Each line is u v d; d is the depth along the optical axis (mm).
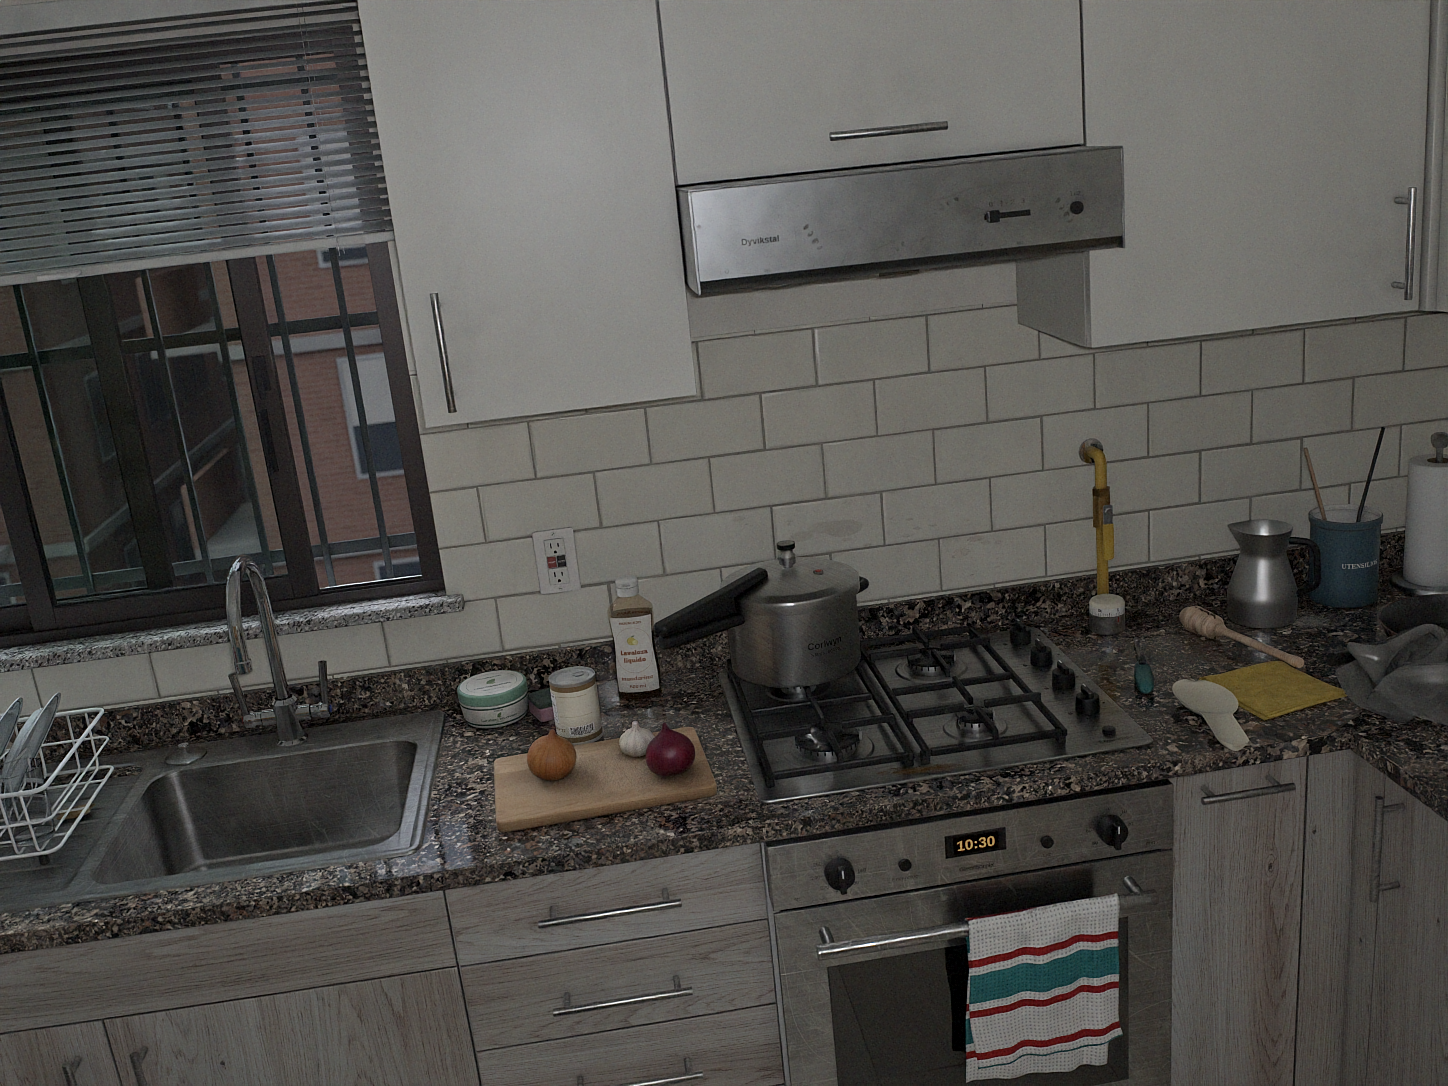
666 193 1876
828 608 2122
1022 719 2065
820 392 2333
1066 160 1795
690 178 1874
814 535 2405
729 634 2219
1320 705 2019
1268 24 1917
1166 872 1952
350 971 1872
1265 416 2454
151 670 2317
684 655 2408
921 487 2407
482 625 2371
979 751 1975
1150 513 2479
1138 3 1886
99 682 2310
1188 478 2469
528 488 2313
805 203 1767
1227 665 2196
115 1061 1873
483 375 1913
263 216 2088
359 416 2418
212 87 2103
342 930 1853
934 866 1898
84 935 1763
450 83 1798
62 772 2189
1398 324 2438
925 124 1853
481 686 2264
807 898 1886
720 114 1855
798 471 2368
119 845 2001
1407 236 1994
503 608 2368
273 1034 1885
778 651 2139
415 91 1795
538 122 1827
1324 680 2102
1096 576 2471
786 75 1852
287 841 2255
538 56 1803
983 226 1806
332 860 1853
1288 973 2086
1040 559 2476
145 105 2010
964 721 2030
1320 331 2421
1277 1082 2145
